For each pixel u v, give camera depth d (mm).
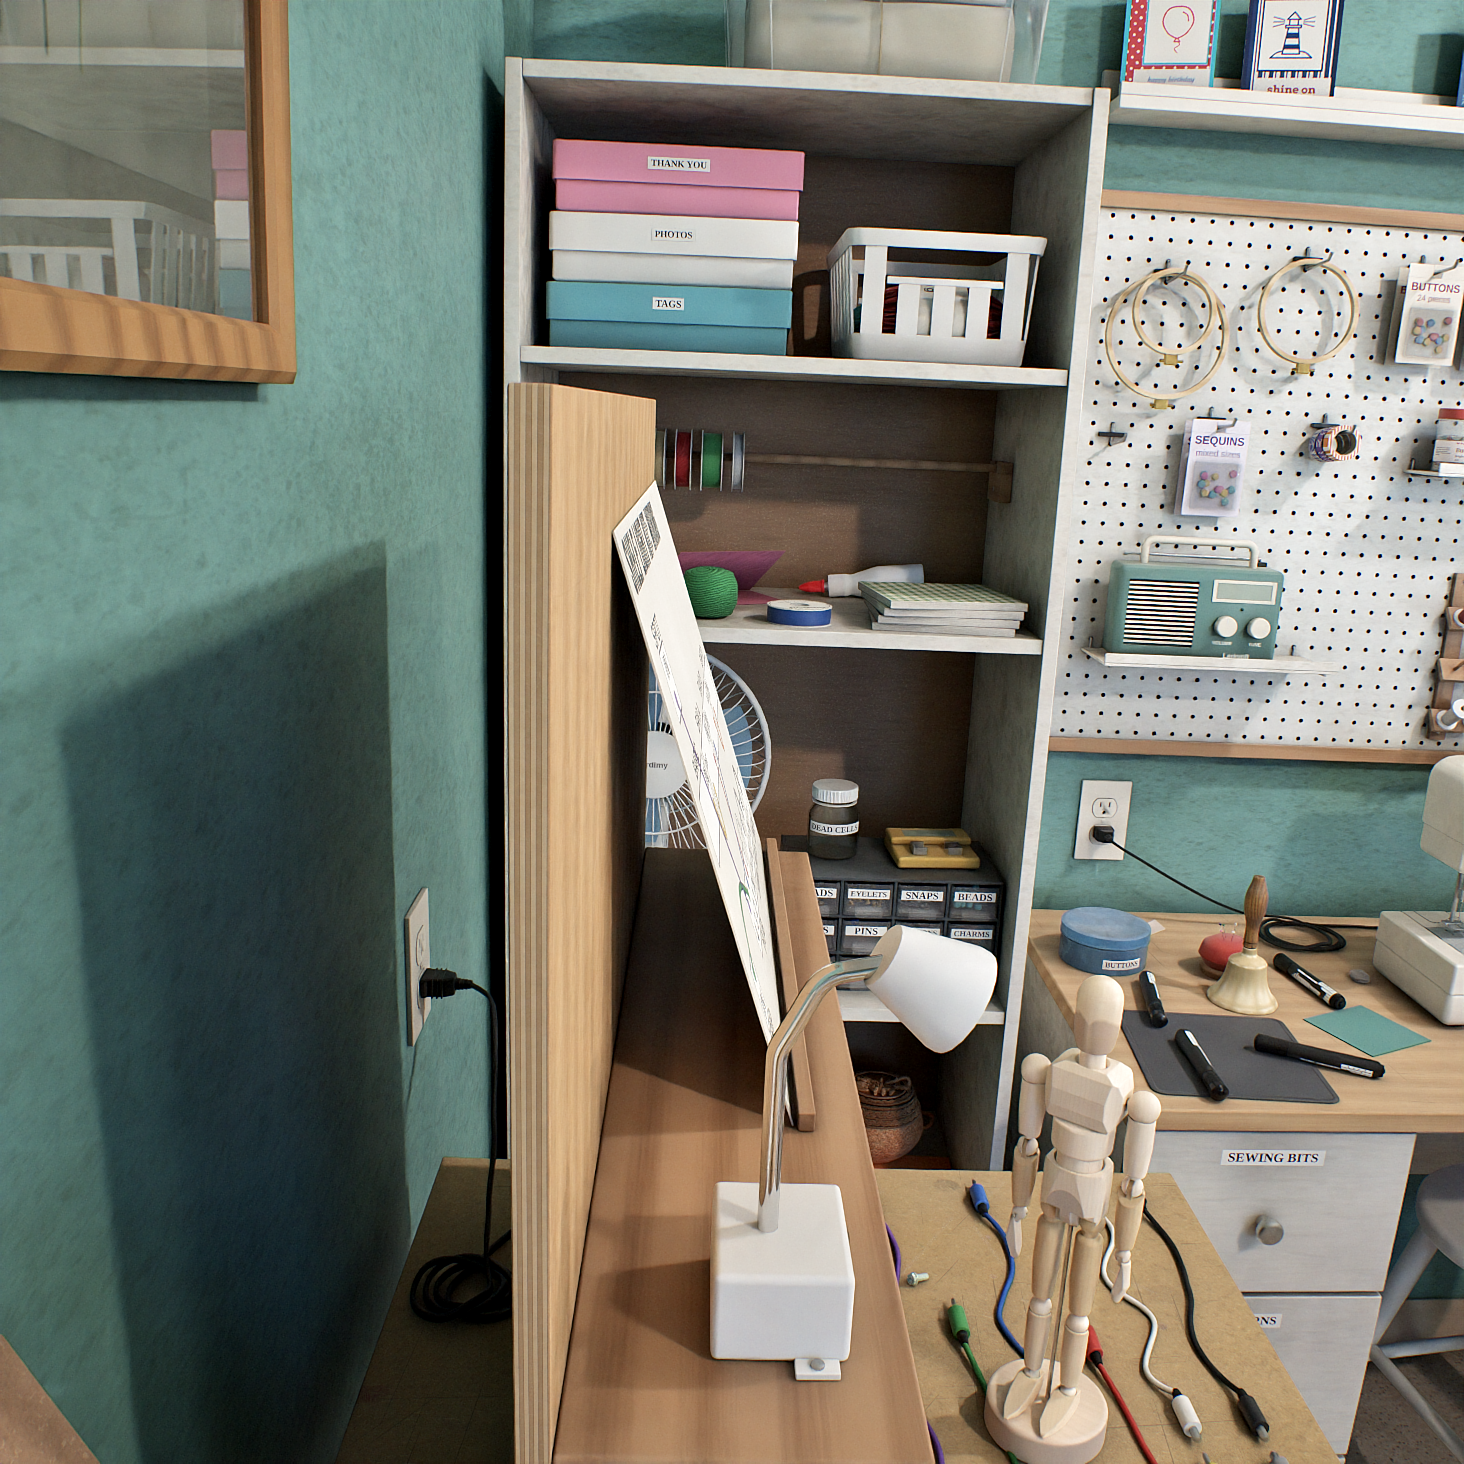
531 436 329
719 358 1298
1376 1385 1946
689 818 1769
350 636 853
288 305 637
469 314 1219
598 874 532
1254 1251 1349
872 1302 488
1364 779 1797
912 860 1517
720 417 1638
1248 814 1807
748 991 749
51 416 450
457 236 1147
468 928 1337
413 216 978
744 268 1343
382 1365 834
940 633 1388
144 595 534
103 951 506
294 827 748
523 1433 405
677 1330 468
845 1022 1850
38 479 443
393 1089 1018
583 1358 452
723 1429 422
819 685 1727
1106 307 1609
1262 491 1670
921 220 1583
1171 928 1764
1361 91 1562
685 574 1415
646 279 1344
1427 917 1604
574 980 441
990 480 1594
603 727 532
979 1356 866
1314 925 1777
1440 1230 1603
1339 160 1593
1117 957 1596
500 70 1326
